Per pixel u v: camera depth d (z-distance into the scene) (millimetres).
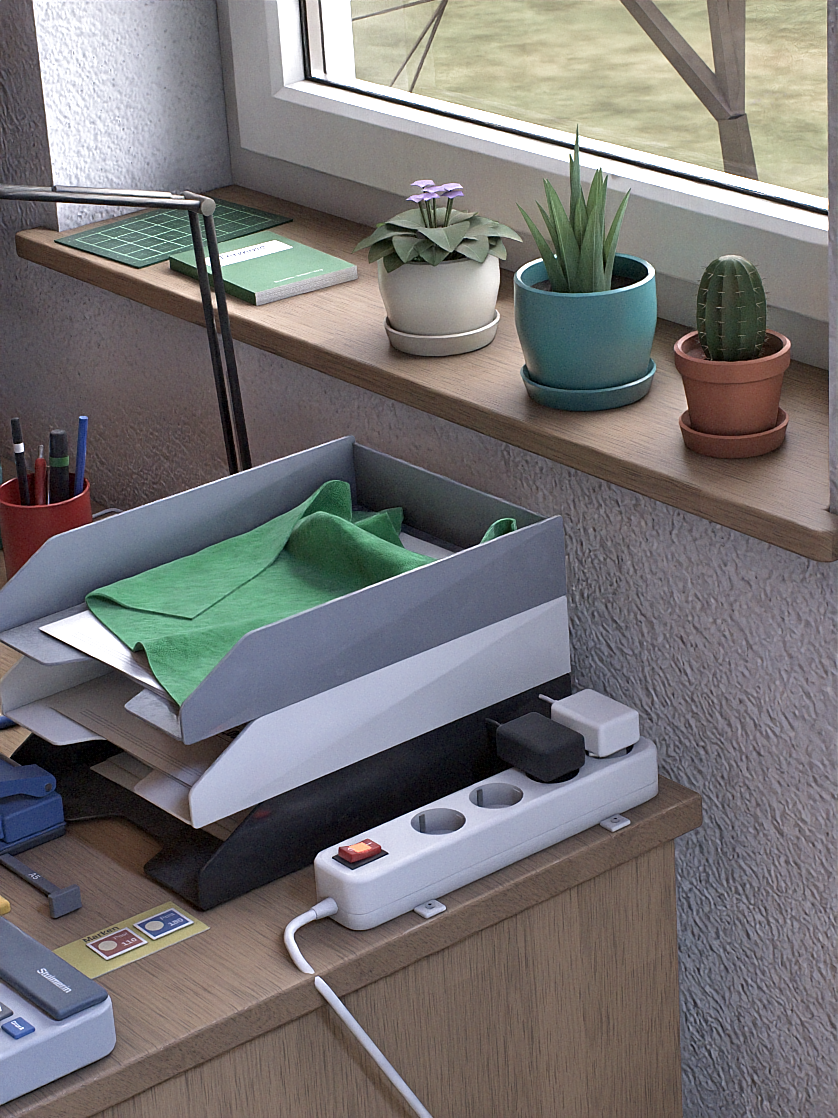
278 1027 1936
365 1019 1985
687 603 2157
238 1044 1904
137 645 2075
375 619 2036
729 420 2088
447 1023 2038
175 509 2217
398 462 2266
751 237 2248
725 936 2242
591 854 2068
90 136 2727
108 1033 1845
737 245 2264
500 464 2290
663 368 2282
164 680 2035
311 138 2678
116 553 2193
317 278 2517
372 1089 2009
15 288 2837
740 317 2065
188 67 2775
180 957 1961
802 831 2130
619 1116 2185
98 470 2814
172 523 2218
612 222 2203
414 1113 2043
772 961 2205
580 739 2070
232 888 2021
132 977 1941
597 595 2241
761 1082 2261
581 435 2160
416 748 2095
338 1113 1995
